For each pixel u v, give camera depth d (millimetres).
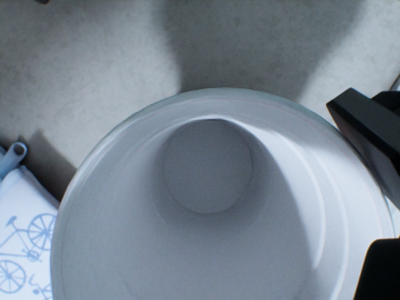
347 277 95
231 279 137
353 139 79
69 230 83
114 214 109
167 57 181
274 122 89
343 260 96
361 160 76
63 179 190
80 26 179
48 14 178
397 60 181
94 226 94
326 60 181
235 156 187
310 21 178
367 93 183
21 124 186
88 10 178
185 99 74
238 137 185
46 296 184
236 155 187
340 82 182
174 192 189
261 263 137
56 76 183
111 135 76
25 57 181
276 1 177
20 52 181
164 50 180
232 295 128
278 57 181
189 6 177
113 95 184
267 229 149
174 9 178
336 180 91
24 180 171
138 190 139
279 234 138
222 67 181
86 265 93
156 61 181
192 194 190
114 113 185
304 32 179
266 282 126
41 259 178
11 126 186
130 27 179
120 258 111
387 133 61
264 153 157
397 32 179
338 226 98
